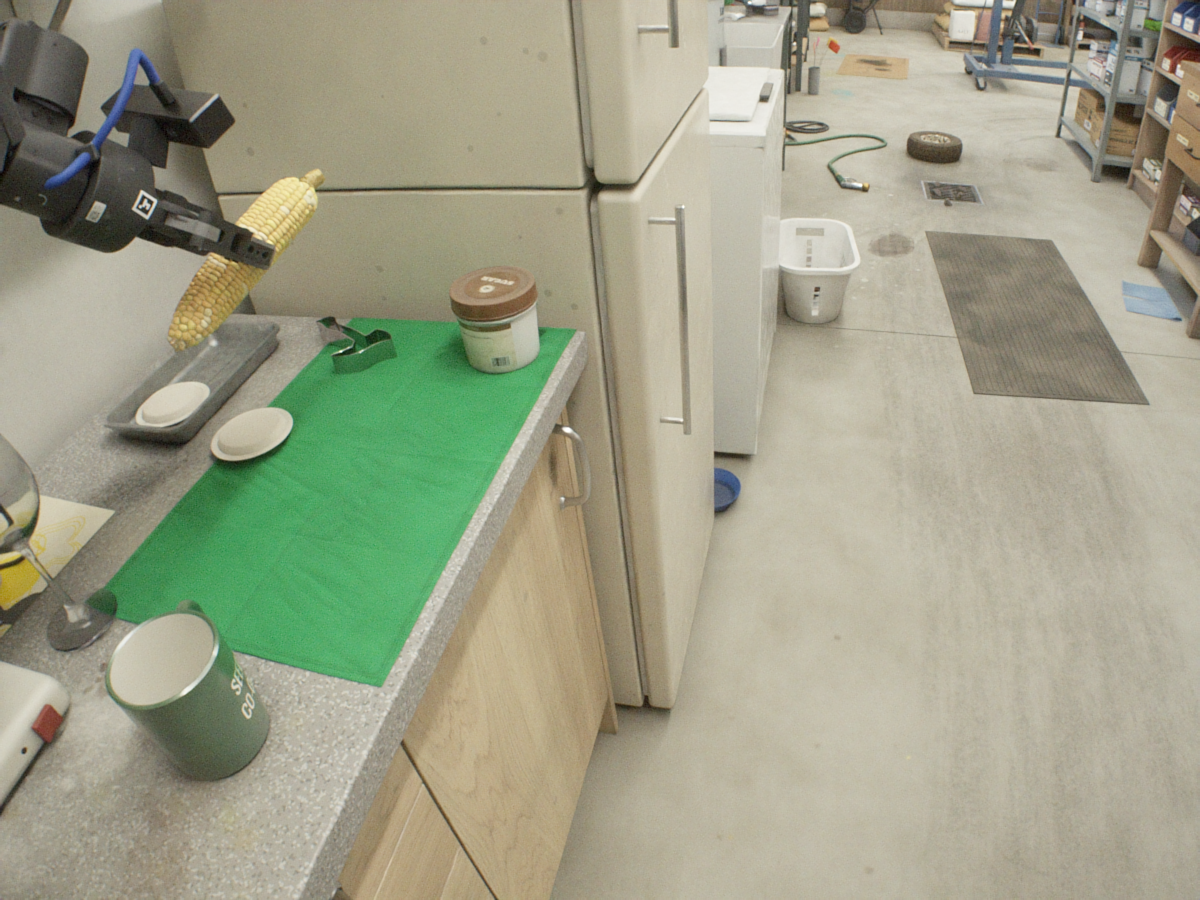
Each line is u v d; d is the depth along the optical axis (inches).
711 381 63.66
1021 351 100.53
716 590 69.39
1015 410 90.06
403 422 31.14
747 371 76.73
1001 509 76.41
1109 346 101.24
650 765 55.34
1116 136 154.19
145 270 36.02
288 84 32.77
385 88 32.27
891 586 68.93
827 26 312.12
